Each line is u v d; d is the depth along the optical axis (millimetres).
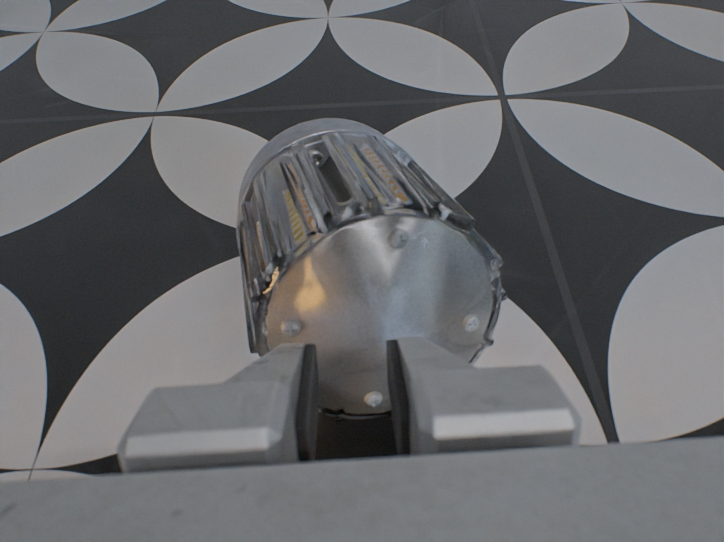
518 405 57
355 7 338
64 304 204
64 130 271
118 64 307
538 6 331
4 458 168
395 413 81
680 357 181
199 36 323
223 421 57
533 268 206
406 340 93
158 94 287
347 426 170
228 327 195
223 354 188
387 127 263
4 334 196
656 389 174
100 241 223
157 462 55
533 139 253
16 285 210
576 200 228
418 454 59
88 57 313
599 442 164
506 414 56
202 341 192
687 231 215
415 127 262
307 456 76
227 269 211
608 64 289
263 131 264
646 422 168
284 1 347
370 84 286
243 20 333
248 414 58
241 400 61
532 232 218
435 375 64
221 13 340
